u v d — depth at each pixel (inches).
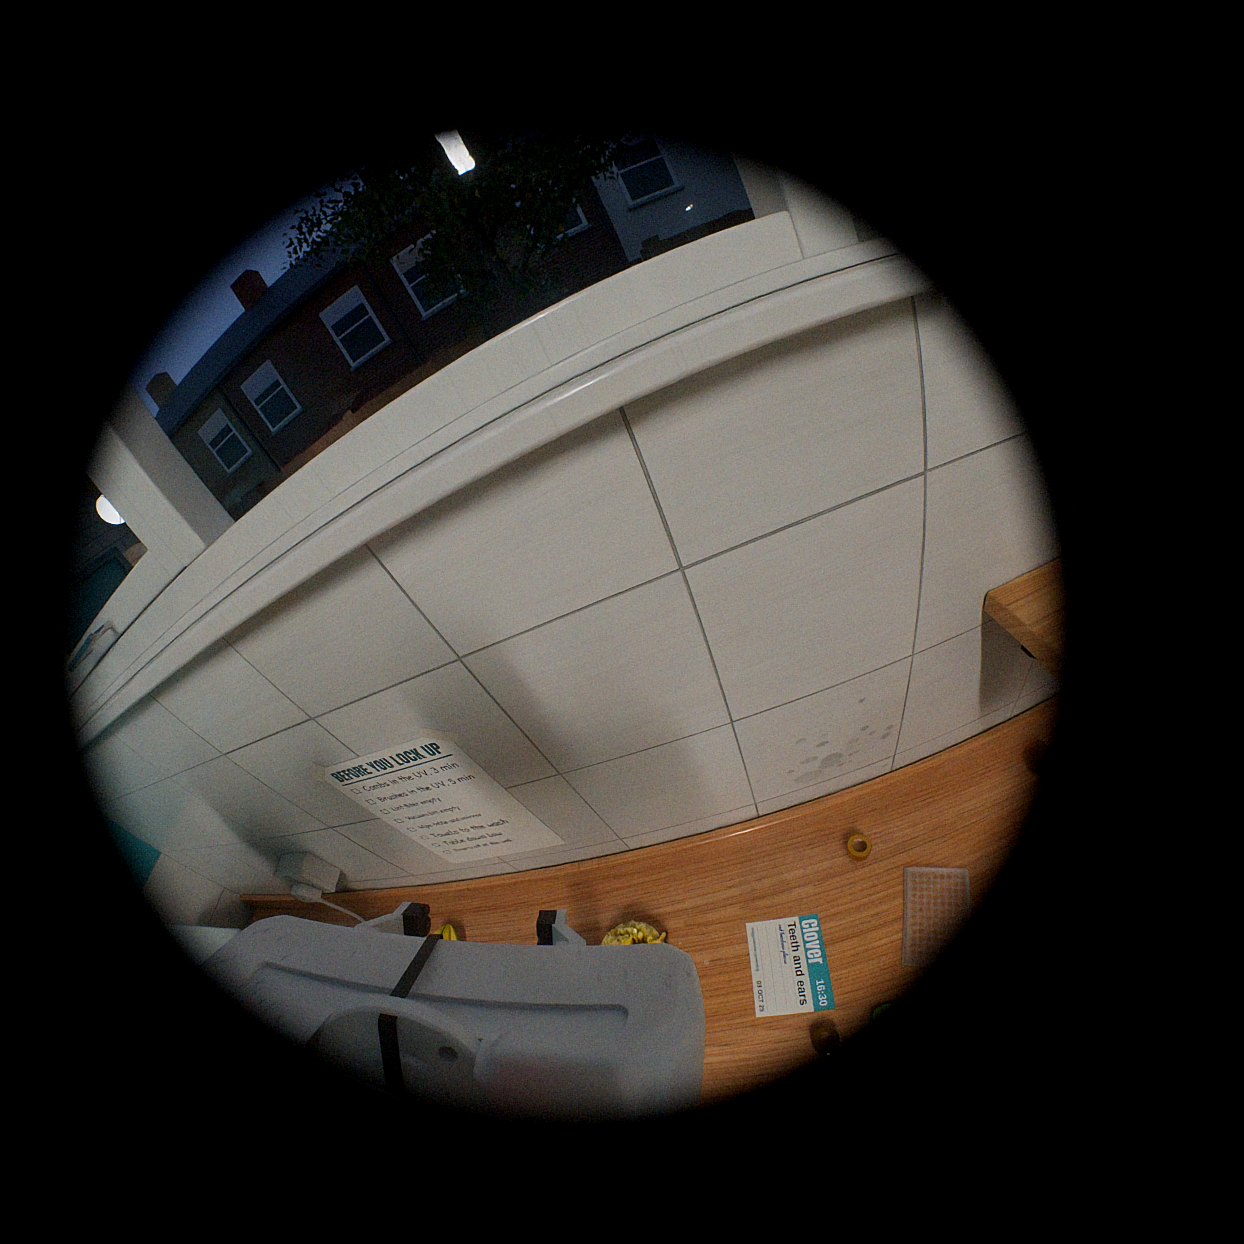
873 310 7.32
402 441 10.82
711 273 8.32
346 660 13.72
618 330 9.22
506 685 14.46
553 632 13.02
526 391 8.77
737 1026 15.28
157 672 12.62
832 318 6.72
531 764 17.46
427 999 4.60
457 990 4.74
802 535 10.95
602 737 16.32
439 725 15.84
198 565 12.97
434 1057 3.54
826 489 10.10
